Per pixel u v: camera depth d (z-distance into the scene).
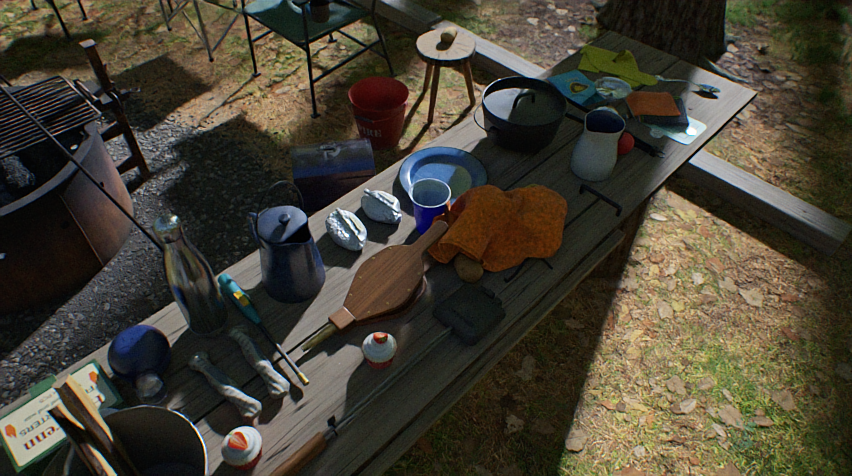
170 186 2.579
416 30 3.551
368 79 2.759
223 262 2.290
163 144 2.779
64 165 2.212
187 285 1.019
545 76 1.838
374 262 1.223
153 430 0.908
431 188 1.335
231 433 0.943
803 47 3.528
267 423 1.037
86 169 2.069
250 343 1.110
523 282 1.269
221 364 1.116
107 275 2.233
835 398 1.938
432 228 1.238
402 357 1.135
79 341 2.030
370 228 1.370
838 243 2.326
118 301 2.151
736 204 2.570
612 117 1.455
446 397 1.563
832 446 1.826
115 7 3.727
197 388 1.080
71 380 0.809
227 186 2.591
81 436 0.826
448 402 1.553
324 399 1.071
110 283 2.207
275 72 3.234
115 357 1.023
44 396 1.003
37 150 2.264
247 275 1.266
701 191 2.633
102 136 2.348
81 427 0.838
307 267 1.158
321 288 1.246
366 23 3.639
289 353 1.148
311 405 1.063
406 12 3.544
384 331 1.175
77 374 1.033
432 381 1.101
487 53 3.251
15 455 0.932
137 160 2.526
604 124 1.477
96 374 1.034
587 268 1.883
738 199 2.550
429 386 1.094
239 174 2.647
